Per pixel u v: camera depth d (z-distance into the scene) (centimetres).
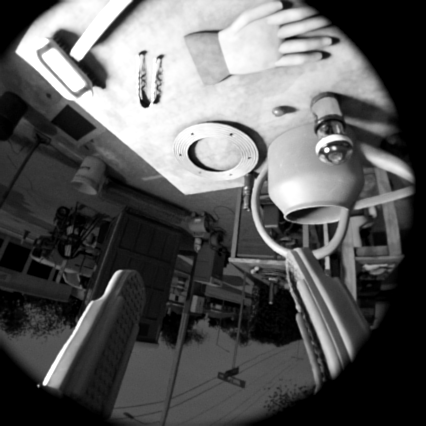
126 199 267.4
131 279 11.6
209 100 46.2
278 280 185.6
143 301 12.4
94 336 7.9
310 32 28.6
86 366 6.7
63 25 35.0
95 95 51.2
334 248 36.1
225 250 465.2
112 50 39.3
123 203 272.9
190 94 45.8
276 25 27.8
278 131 49.5
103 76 45.6
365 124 40.5
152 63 40.7
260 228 47.8
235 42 31.4
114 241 325.3
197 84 43.1
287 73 36.3
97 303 9.6
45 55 38.3
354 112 39.0
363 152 38.7
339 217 41.3
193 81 42.7
